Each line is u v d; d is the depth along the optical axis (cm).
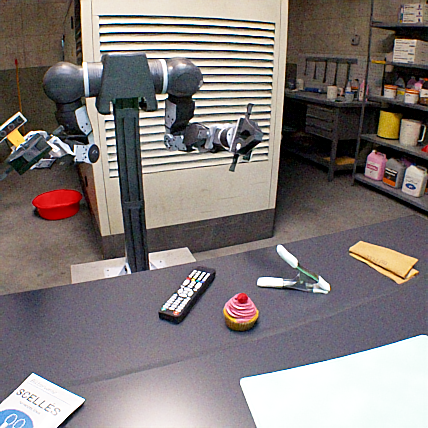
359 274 84.6
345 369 56.8
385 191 314.2
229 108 200.3
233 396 52.5
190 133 98.8
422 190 292.7
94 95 89.3
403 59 270.0
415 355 58.4
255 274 85.1
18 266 208.5
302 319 69.9
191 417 48.7
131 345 62.7
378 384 53.0
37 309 70.5
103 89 86.1
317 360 59.4
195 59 182.1
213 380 55.6
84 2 148.1
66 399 48.9
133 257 113.0
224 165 212.4
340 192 335.6
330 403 50.2
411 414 46.6
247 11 179.4
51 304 72.4
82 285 79.4
